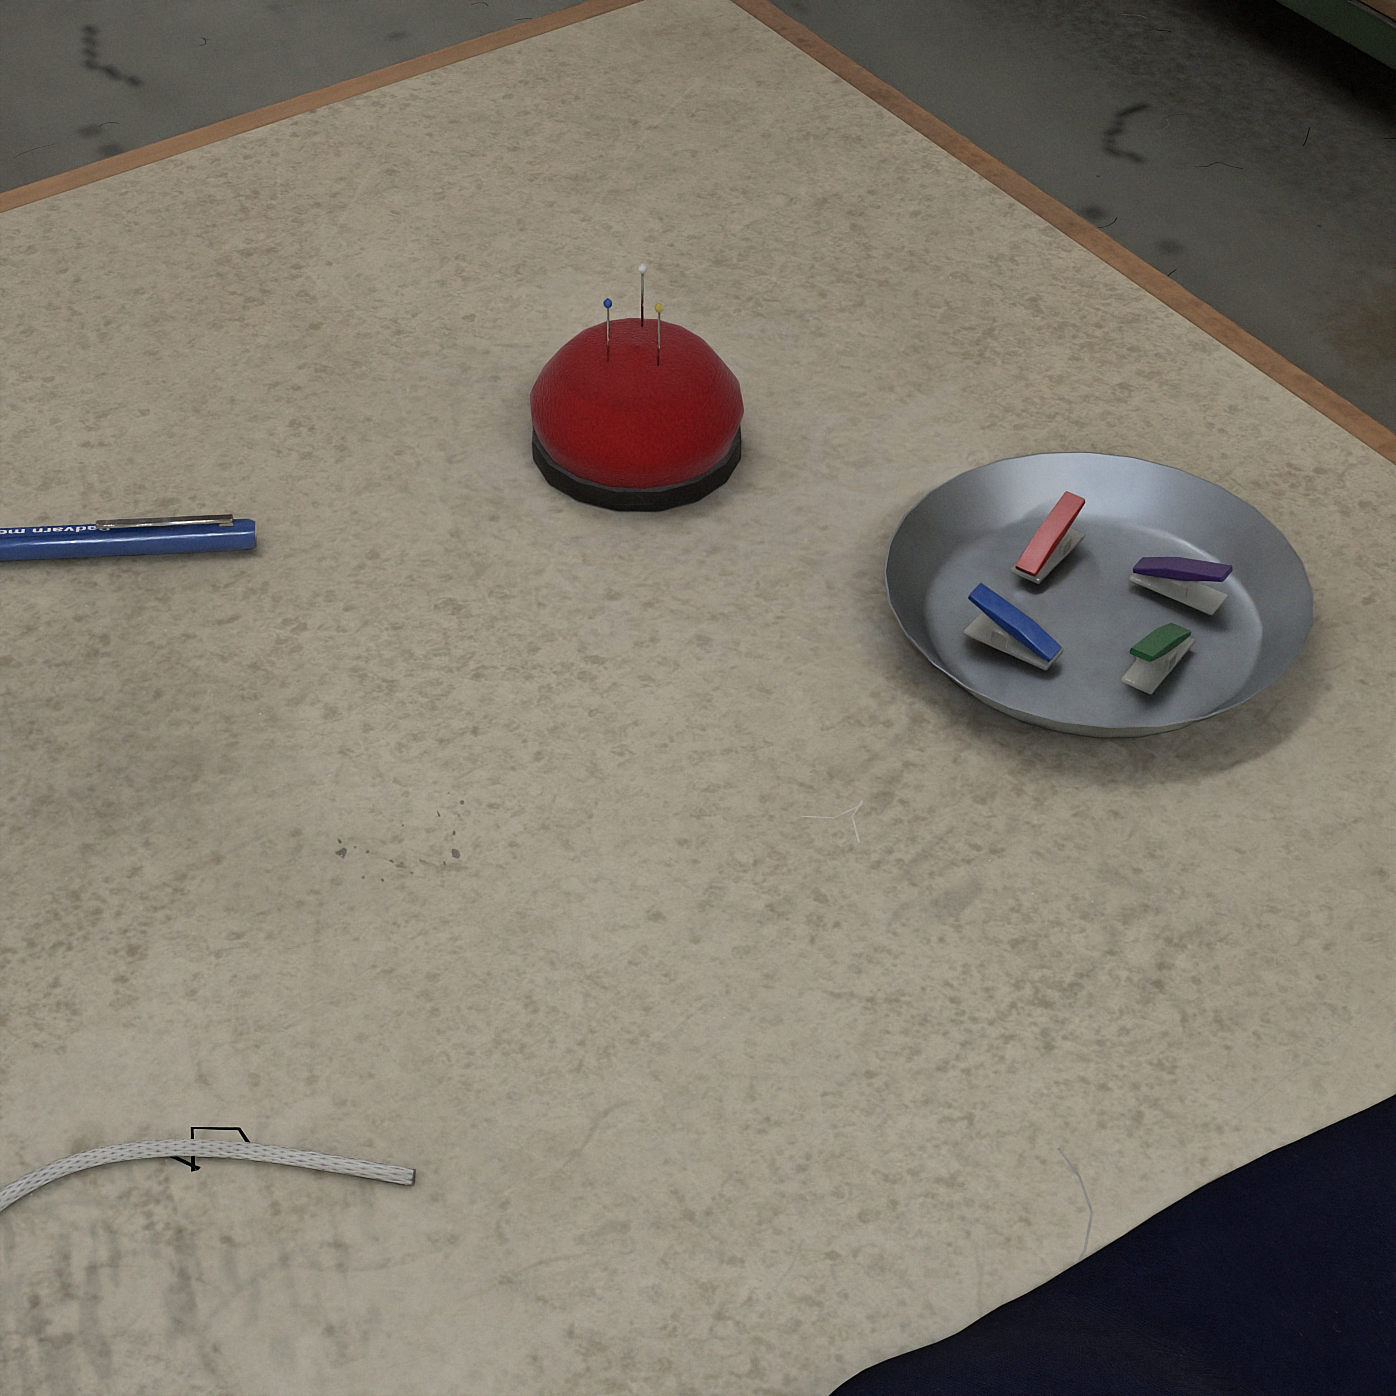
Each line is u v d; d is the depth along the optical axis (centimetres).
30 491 83.8
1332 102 273.0
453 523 83.1
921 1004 69.6
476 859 72.9
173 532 81.2
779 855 73.2
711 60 103.1
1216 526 82.3
